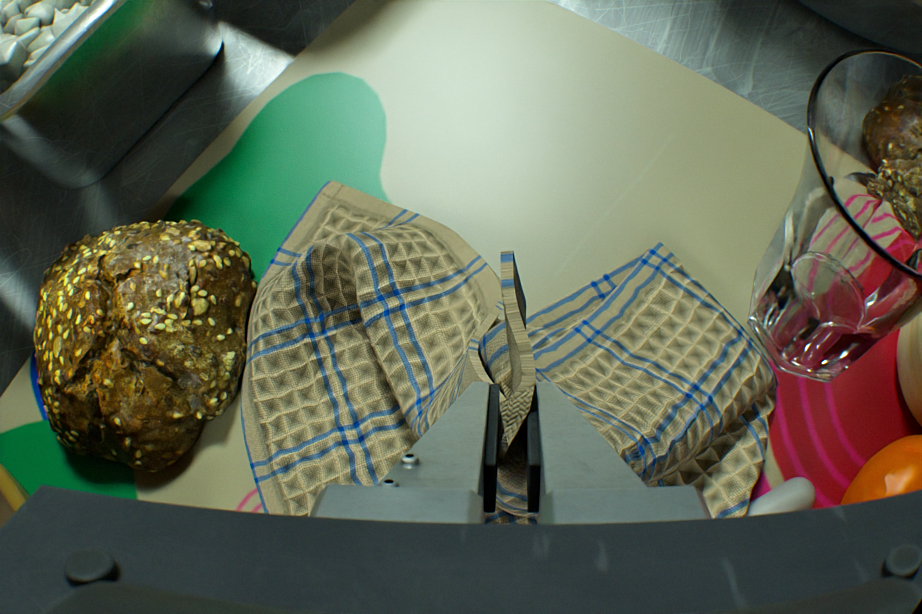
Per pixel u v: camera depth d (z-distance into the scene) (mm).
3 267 354
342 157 349
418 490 93
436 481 104
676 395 242
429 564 68
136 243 304
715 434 244
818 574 60
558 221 322
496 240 321
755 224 310
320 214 334
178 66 363
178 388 288
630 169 329
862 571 58
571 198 326
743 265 303
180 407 287
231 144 361
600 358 257
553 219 322
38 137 308
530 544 71
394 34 379
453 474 106
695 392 245
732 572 63
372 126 355
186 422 290
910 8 287
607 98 346
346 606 62
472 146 343
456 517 87
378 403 288
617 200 323
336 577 66
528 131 343
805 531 67
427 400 256
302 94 369
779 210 311
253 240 336
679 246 310
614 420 214
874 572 57
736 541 68
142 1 311
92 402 278
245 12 407
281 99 369
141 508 77
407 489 93
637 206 320
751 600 58
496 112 350
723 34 361
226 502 286
